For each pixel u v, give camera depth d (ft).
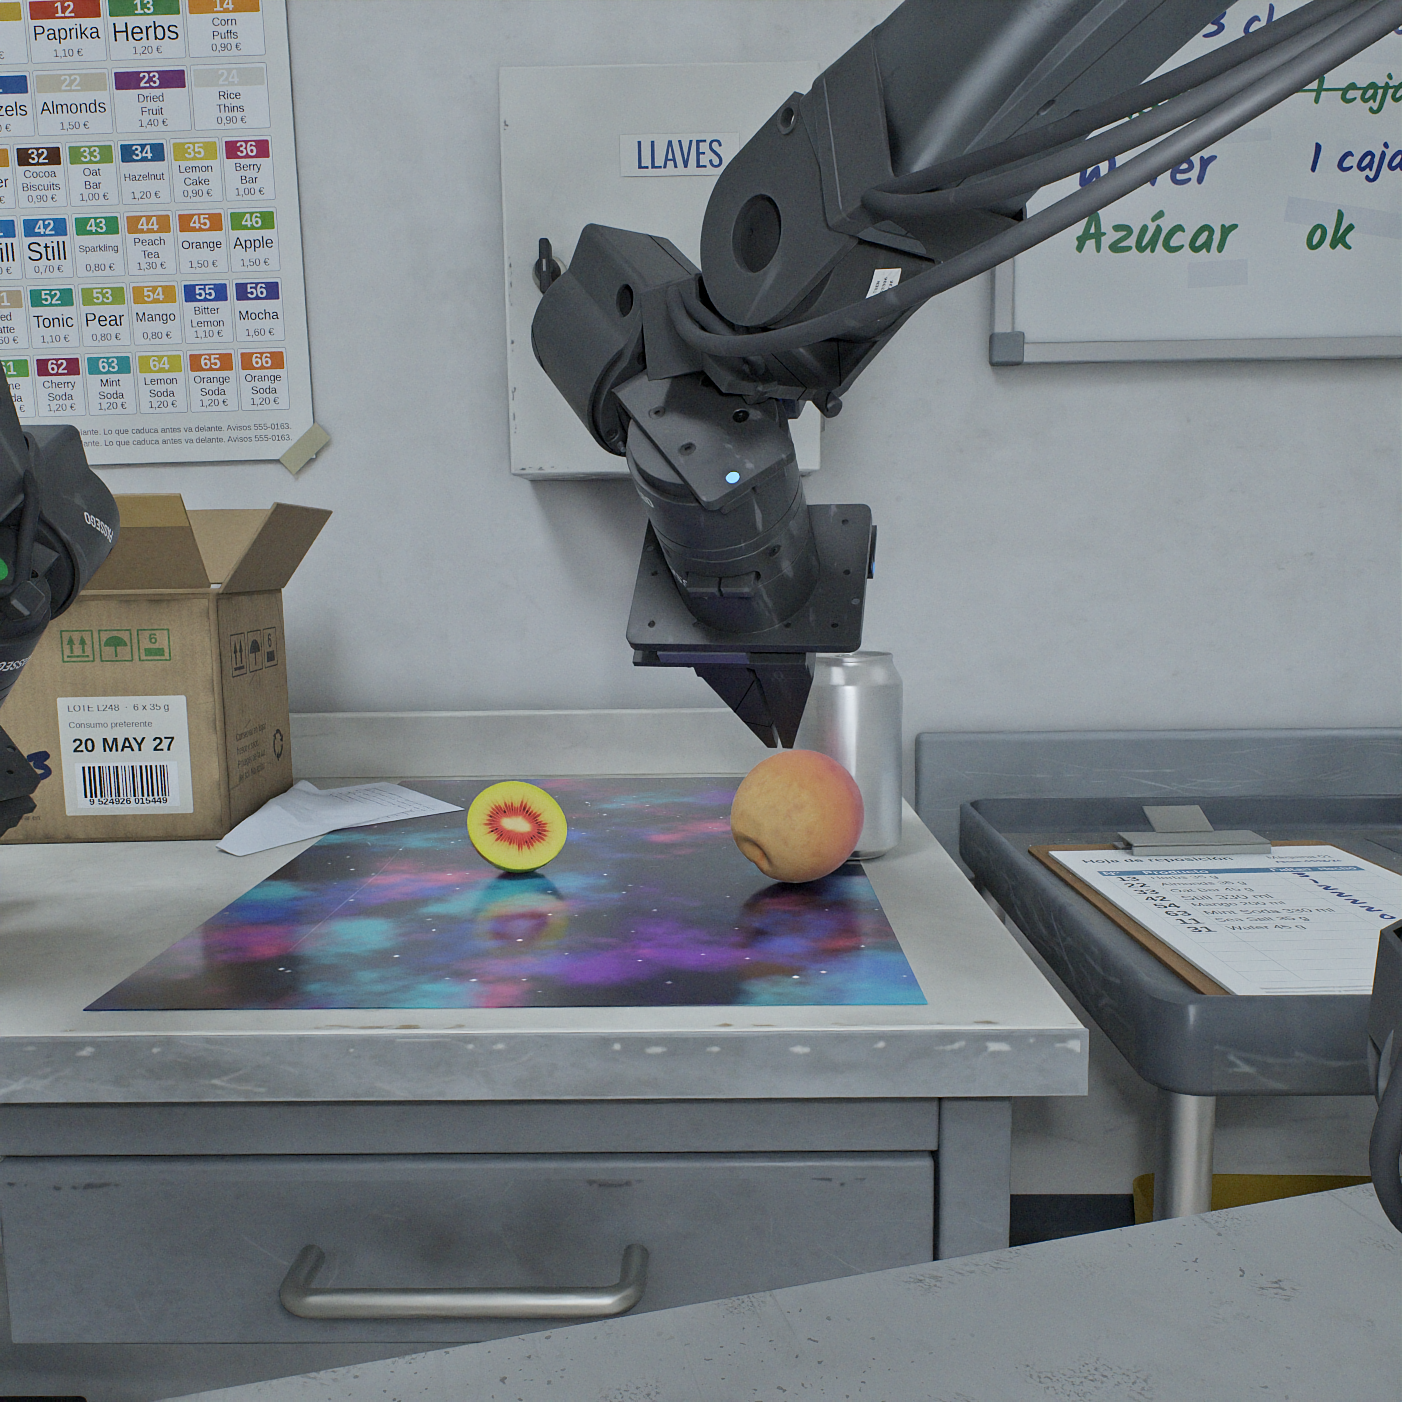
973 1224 1.642
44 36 3.167
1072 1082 1.507
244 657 2.696
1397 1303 1.150
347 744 3.299
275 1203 1.660
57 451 1.649
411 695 3.385
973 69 1.019
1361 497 3.277
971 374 3.251
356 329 3.261
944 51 1.038
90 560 1.688
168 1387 3.665
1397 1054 0.781
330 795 3.053
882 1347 1.097
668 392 1.431
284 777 2.970
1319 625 3.322
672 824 2.661
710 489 1.345
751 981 1.671
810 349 1.463
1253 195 3.150
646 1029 1.517
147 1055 1.521
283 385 3.271
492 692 3.381
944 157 1.080
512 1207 1.656
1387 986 0.811
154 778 2.561
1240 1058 1.709
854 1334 1.116
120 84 3.179
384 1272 1.671
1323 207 3.151
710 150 2.912
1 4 3.158
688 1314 1.149
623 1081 1.516
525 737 3.289
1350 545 3.293
